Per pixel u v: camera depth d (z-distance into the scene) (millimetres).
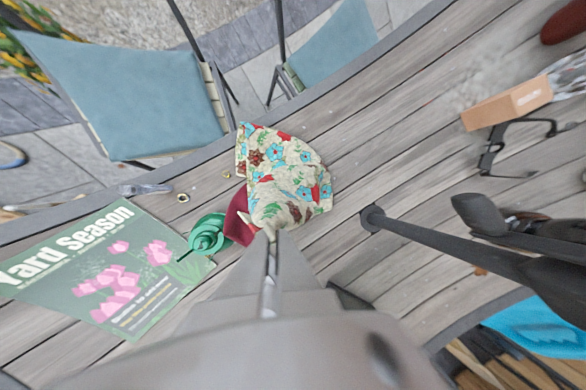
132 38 933
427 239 271
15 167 902
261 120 355
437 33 413
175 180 333
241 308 54
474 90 441
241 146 318
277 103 1068
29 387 331
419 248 453
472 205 188
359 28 613
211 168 343
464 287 479
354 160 403
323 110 379
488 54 438
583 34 464
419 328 464
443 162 446
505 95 383
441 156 444
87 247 317
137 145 528
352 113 393
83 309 324
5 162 898
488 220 189
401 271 448
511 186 480
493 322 770
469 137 452
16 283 310
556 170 491
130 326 337
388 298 446
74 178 926
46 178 915
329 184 377
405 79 410
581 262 163
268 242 95
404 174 431
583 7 416
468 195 193
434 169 444
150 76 513
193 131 539
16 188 907
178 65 528
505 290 496
